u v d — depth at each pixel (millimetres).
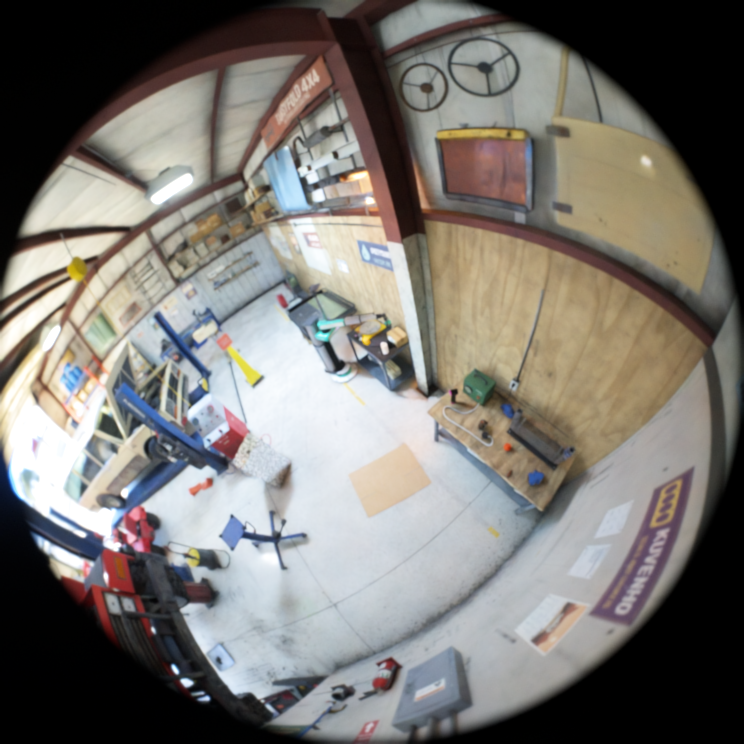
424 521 2227
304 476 2955
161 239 4497
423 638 1077
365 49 501
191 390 5100
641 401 772
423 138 1143
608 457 1172
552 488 1376
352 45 433
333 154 1635
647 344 636
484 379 2006
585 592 344
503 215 1209
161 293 5387
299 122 1670
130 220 2907
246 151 3348
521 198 864
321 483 2839
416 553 1988
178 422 3057
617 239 521
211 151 2264
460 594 1512
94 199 905
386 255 2457
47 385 2340
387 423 3235
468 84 559
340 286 4181
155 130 763
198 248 5238
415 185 1461
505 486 2025
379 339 3275
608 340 909
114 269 3701
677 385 459
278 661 1013
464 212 1474
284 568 1990
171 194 3446
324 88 1079
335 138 1759
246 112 1580
